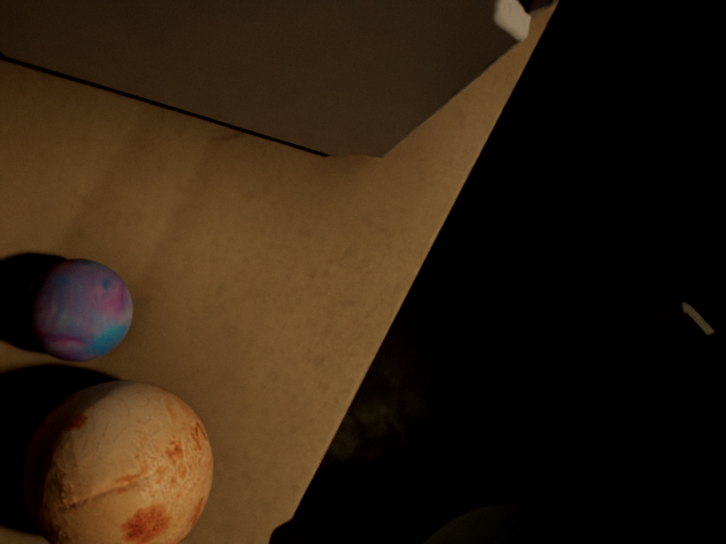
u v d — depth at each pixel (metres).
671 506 1.160
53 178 0.275
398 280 0.312
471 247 1.101
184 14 0.212
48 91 0.278
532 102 1.156
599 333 1.152
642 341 0.096
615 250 1.175
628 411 1.153
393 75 0.223
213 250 0.290
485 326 1.096
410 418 1.047
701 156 1.243
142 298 0.281
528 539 0.756
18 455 0.263
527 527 0.757
